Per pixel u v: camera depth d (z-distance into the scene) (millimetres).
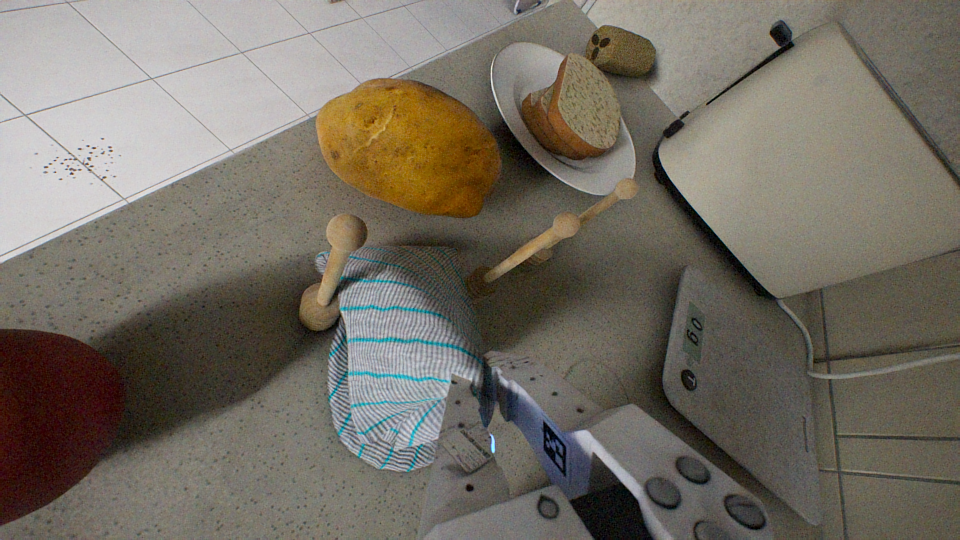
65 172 873
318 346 188
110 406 118
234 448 157
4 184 811
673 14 502
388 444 184
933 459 324
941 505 301
